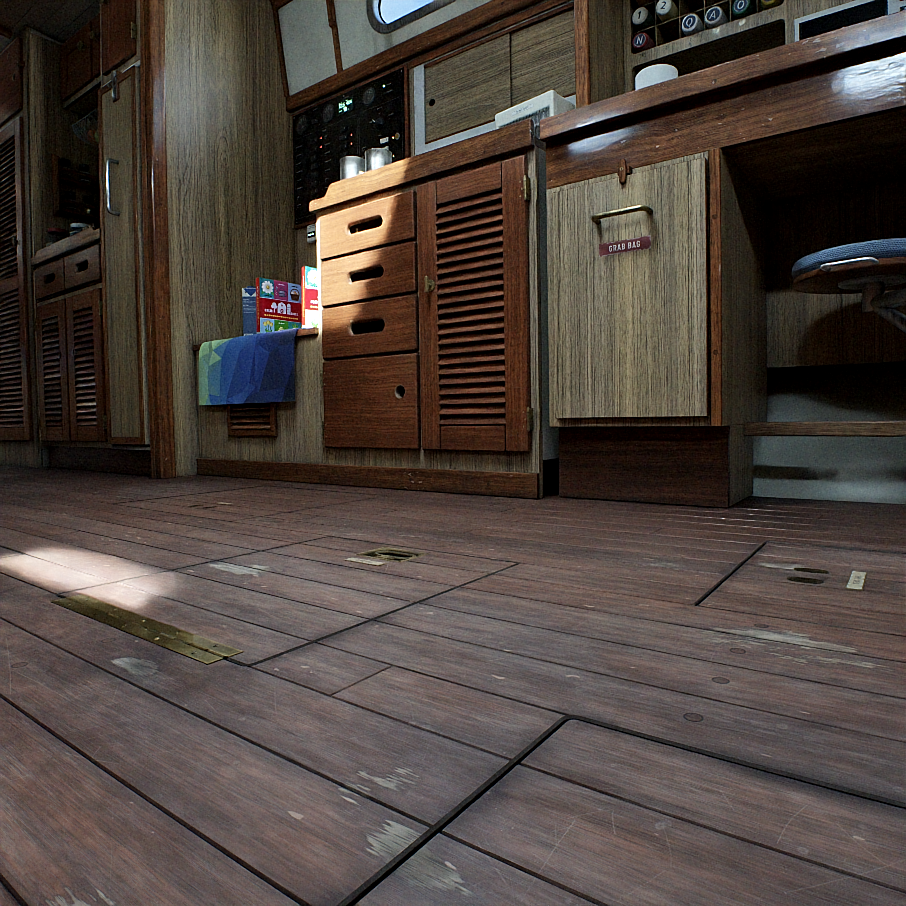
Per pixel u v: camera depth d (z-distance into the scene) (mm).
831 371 1638
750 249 1403
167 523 1195
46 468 2703
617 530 1049
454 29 2045
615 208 1298
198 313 2259
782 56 1090
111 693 446
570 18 1853
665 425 1279
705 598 659
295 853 278
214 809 310
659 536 991
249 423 2075
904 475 1336
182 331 2211
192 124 2221
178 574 795
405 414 1661
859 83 1049
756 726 384
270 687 455
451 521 1170
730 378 1261
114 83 2155
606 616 604
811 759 344
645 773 337
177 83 2170
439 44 2103
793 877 256
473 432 1537
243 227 2403
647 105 1235
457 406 1575
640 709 411
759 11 1586
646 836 286
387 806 313
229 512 1331
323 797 320
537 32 1919
